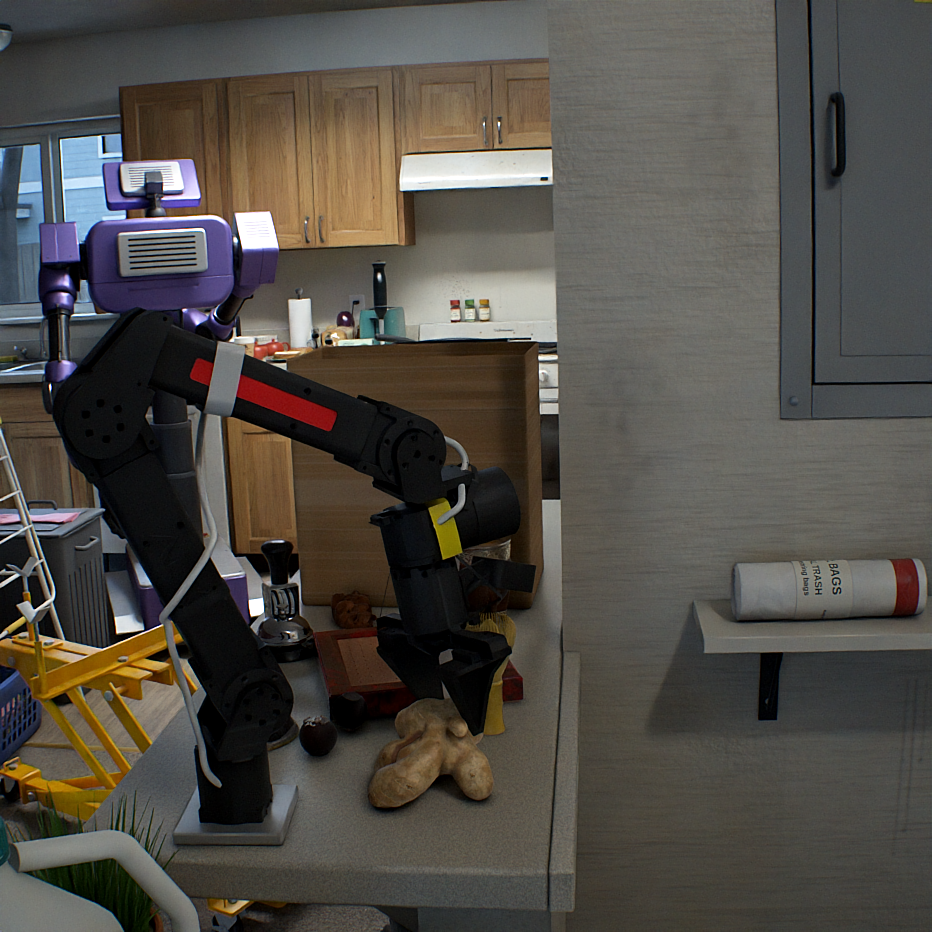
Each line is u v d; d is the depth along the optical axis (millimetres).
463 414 1492
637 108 1245
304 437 929
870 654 1337
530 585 1050
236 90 4876
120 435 851
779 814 1388
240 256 4128
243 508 4948
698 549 1334
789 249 1254
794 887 1405
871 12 1188
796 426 1295
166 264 3979
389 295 5322
